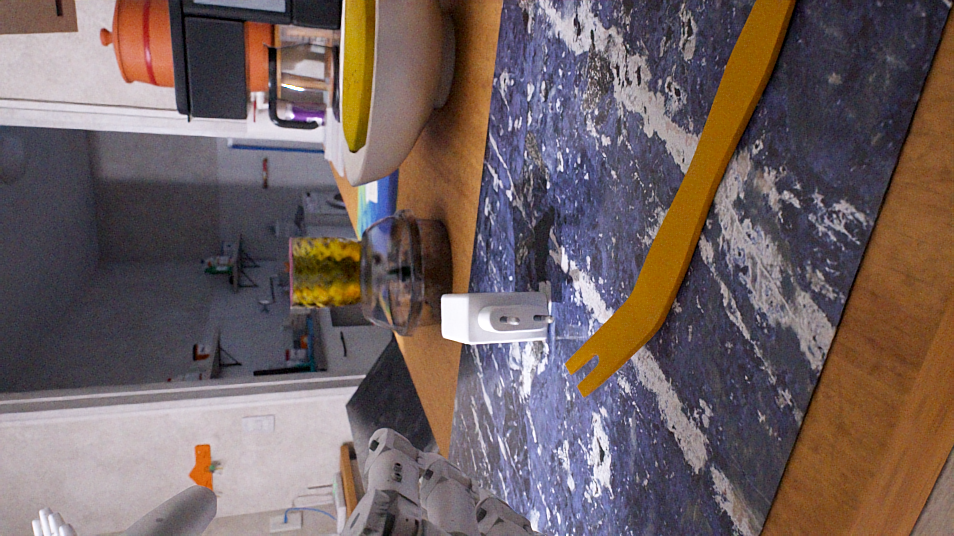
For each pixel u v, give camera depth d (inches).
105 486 84.41
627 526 9.80
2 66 62.82
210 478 89.20
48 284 138.23
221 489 90.89
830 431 6.23
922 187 5.32
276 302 167.30
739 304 7.41
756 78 6.93
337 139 54.56
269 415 88.68
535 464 13.31
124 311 151.75
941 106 5.16
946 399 5.67
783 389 6.76
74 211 156.42
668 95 8.74
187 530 5.01
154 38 56.60
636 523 9.56
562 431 12.05
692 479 8.26
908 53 5.38
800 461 6.59
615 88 10.11
